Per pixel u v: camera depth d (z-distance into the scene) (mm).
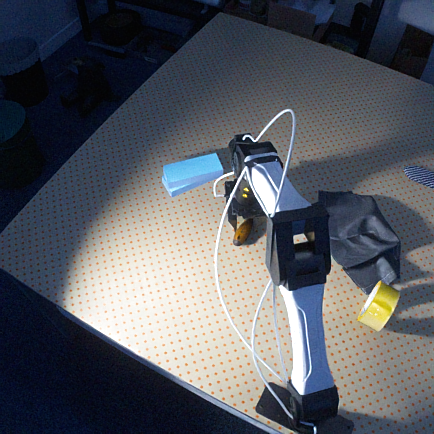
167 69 1391
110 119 1248
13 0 2142
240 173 841
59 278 951
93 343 1570
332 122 1264
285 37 1523
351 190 1117
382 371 845
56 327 1465
